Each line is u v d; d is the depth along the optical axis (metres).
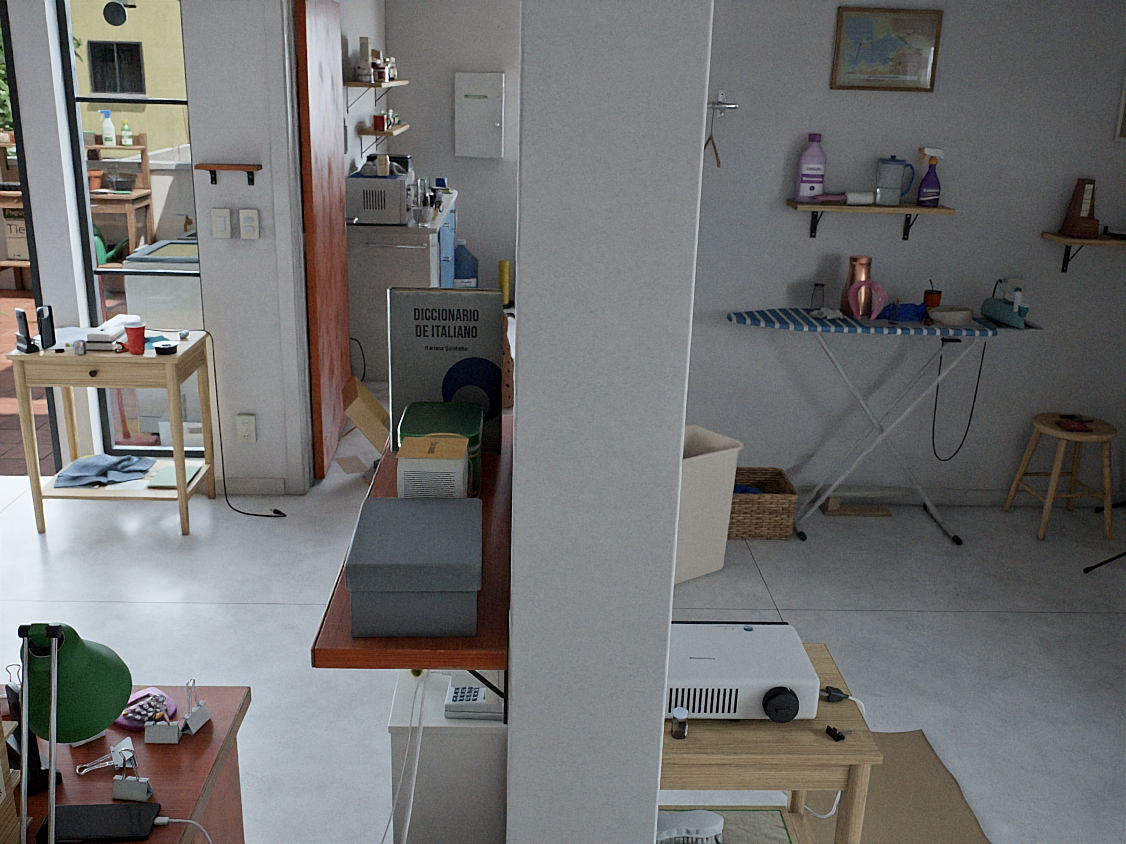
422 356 1.508
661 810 2.387
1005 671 3.421
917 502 4.742
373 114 7.431
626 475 0.956
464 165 8.276
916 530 4.471
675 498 0.964
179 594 3.742
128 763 1.647
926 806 2.765
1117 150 4.303
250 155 4.196
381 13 7.741
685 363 0.925
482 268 8.529
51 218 4.245
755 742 1.961
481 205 8.375
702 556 3.967
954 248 4.405
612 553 0.979
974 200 4.347
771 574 4.036
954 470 4.713
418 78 8.066
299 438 4.551
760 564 4.115
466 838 2.063
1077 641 3.619
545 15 0.834
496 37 7.994
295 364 4.450
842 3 4.095
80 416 4.502
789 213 4.338
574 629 1.002
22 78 4.078
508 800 1.060
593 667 1.015
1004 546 4.343
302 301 4.459
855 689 3.294
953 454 4.690
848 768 1.964
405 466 1.187
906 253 4.405
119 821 1.513
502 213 8.400
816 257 4.398
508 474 1.483
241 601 3.708
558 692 1.022
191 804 1.568
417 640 1.049
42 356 3.939
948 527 4.448
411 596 1.040
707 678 1.979
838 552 4.241
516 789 1.055
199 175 4.213
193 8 4.022
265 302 4.378
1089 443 4.695
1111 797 2.829
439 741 1.993
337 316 5.182
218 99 4.127
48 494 4.139
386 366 6.281
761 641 2.111
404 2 7.896
